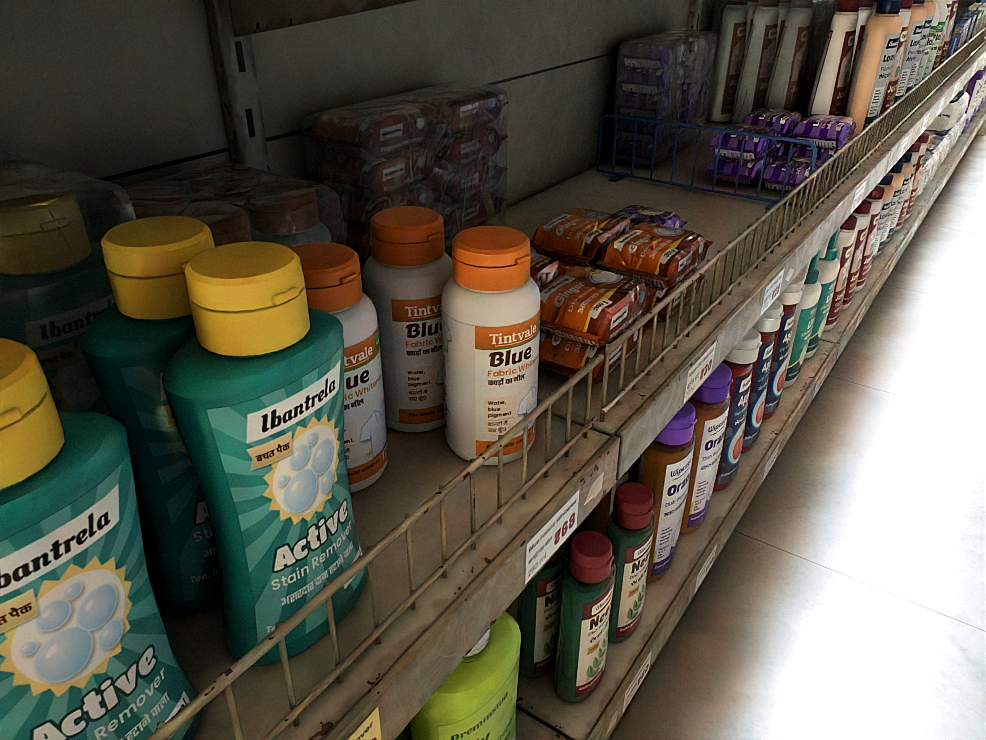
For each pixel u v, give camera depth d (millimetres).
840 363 1713
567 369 585
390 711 367
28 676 256
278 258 303
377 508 470
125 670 287
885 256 1789
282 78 651
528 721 735
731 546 1202
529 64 953
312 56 670
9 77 481
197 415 295
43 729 268
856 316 1507
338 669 352
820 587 1129
